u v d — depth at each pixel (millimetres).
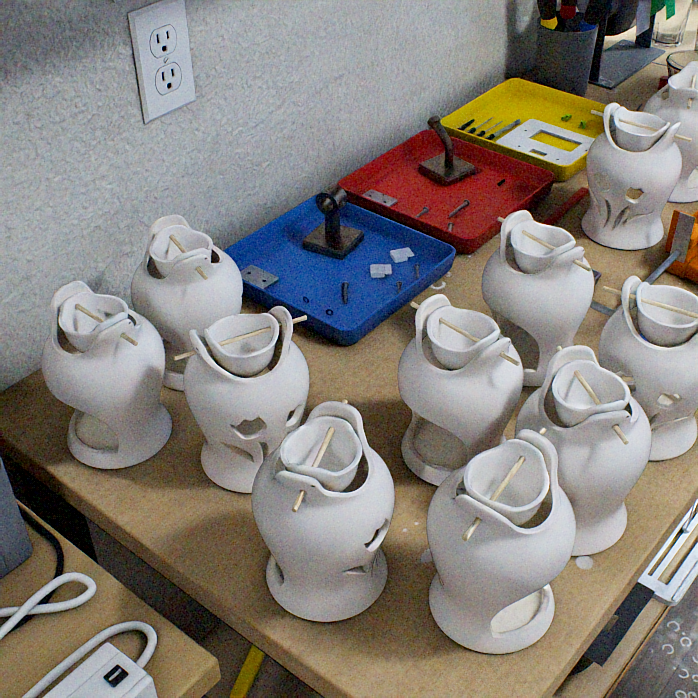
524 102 1471
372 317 1029
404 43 1281
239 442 829
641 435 757
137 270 940
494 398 807
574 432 740
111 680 710
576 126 1408
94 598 809
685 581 1405
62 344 896
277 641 752
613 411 724
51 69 879
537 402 777
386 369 1000
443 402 806
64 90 899
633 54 1606
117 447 904
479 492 712
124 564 1258
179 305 908
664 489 867
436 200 1252
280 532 705
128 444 889
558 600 777
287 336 819
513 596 688
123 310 851
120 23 917
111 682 709
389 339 1038
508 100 1477
